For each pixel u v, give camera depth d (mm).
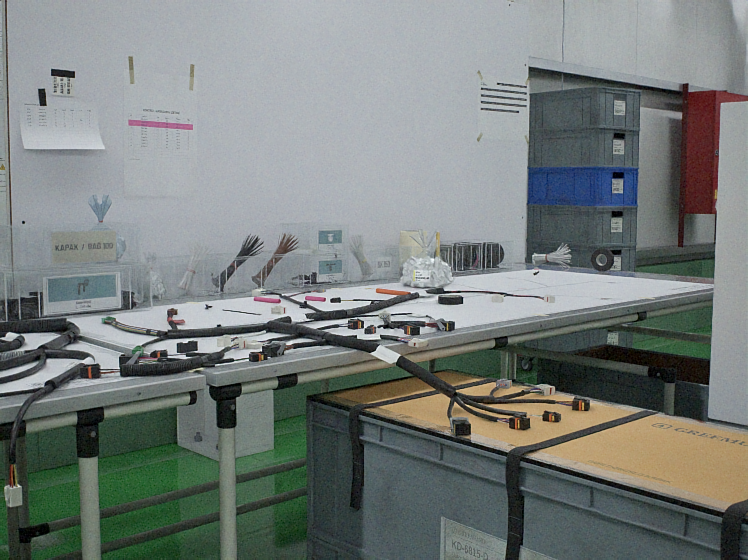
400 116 3193
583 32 6578
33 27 2270
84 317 2079
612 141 5465
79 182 2389
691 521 1157
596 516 1268
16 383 1381
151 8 2494
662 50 7372
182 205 2612
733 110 1702
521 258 3736
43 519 3292
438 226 3372
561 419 1569
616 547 1245
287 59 2832
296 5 2840
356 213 3083
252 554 3004
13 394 1294
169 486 3680
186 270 2511
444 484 1489
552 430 1498
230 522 1523
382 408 1643
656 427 1516
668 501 1171
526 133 3696
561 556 1318
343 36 2983
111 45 2421
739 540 1095
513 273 3197
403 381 1872
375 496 1620
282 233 2759
